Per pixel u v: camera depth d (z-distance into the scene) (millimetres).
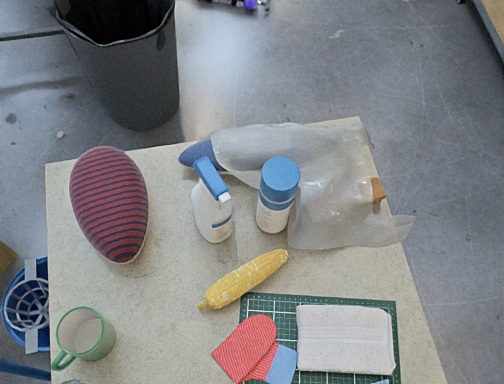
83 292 946
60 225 1000
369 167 1083
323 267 986
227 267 978
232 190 1047
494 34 2178
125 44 1536
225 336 923
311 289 966
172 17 1630
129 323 926
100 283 955
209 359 905
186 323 930
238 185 1053
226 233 967
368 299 959
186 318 934
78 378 883
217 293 910
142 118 1951
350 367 881
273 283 968
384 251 1004
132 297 946
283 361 901
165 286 957
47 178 1042
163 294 951
